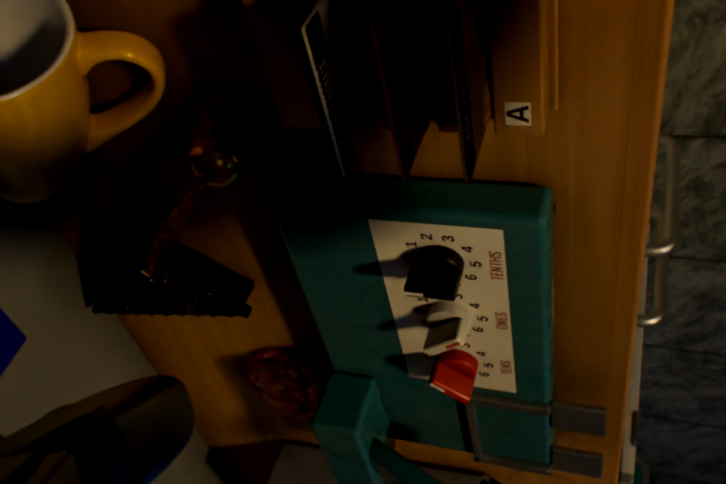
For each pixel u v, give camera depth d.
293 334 0.542
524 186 0.358
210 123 0.373
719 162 1.375
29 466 0.136
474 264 0.376
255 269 0.494
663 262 0.584
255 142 0.378
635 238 0.370
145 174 0.454
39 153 0.358
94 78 0.404
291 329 0.538
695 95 1.290
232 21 0.346
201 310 0.500
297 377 0.562
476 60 0.276
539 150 0.347
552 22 0.291
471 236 0.361
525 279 0.373
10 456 0.139
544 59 0.291
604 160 0.340
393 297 0.418
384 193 0.374
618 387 0.467
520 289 0.380
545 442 0.487
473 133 0.282
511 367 0.434
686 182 1.432
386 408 0.519
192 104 0.387
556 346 0.456
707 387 1.880
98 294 0.528
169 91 0.394
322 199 0.381
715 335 1.727
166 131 0.419
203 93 0.380
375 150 0.380
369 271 0.408
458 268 0.369
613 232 0.371
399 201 0.368
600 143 0.334
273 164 0.403
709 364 1.811
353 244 0.394
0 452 0.142
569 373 0.472
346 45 0.289
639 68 0.301
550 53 0.301
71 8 0.371
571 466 0.500
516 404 0.455
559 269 0.403
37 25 0.378
